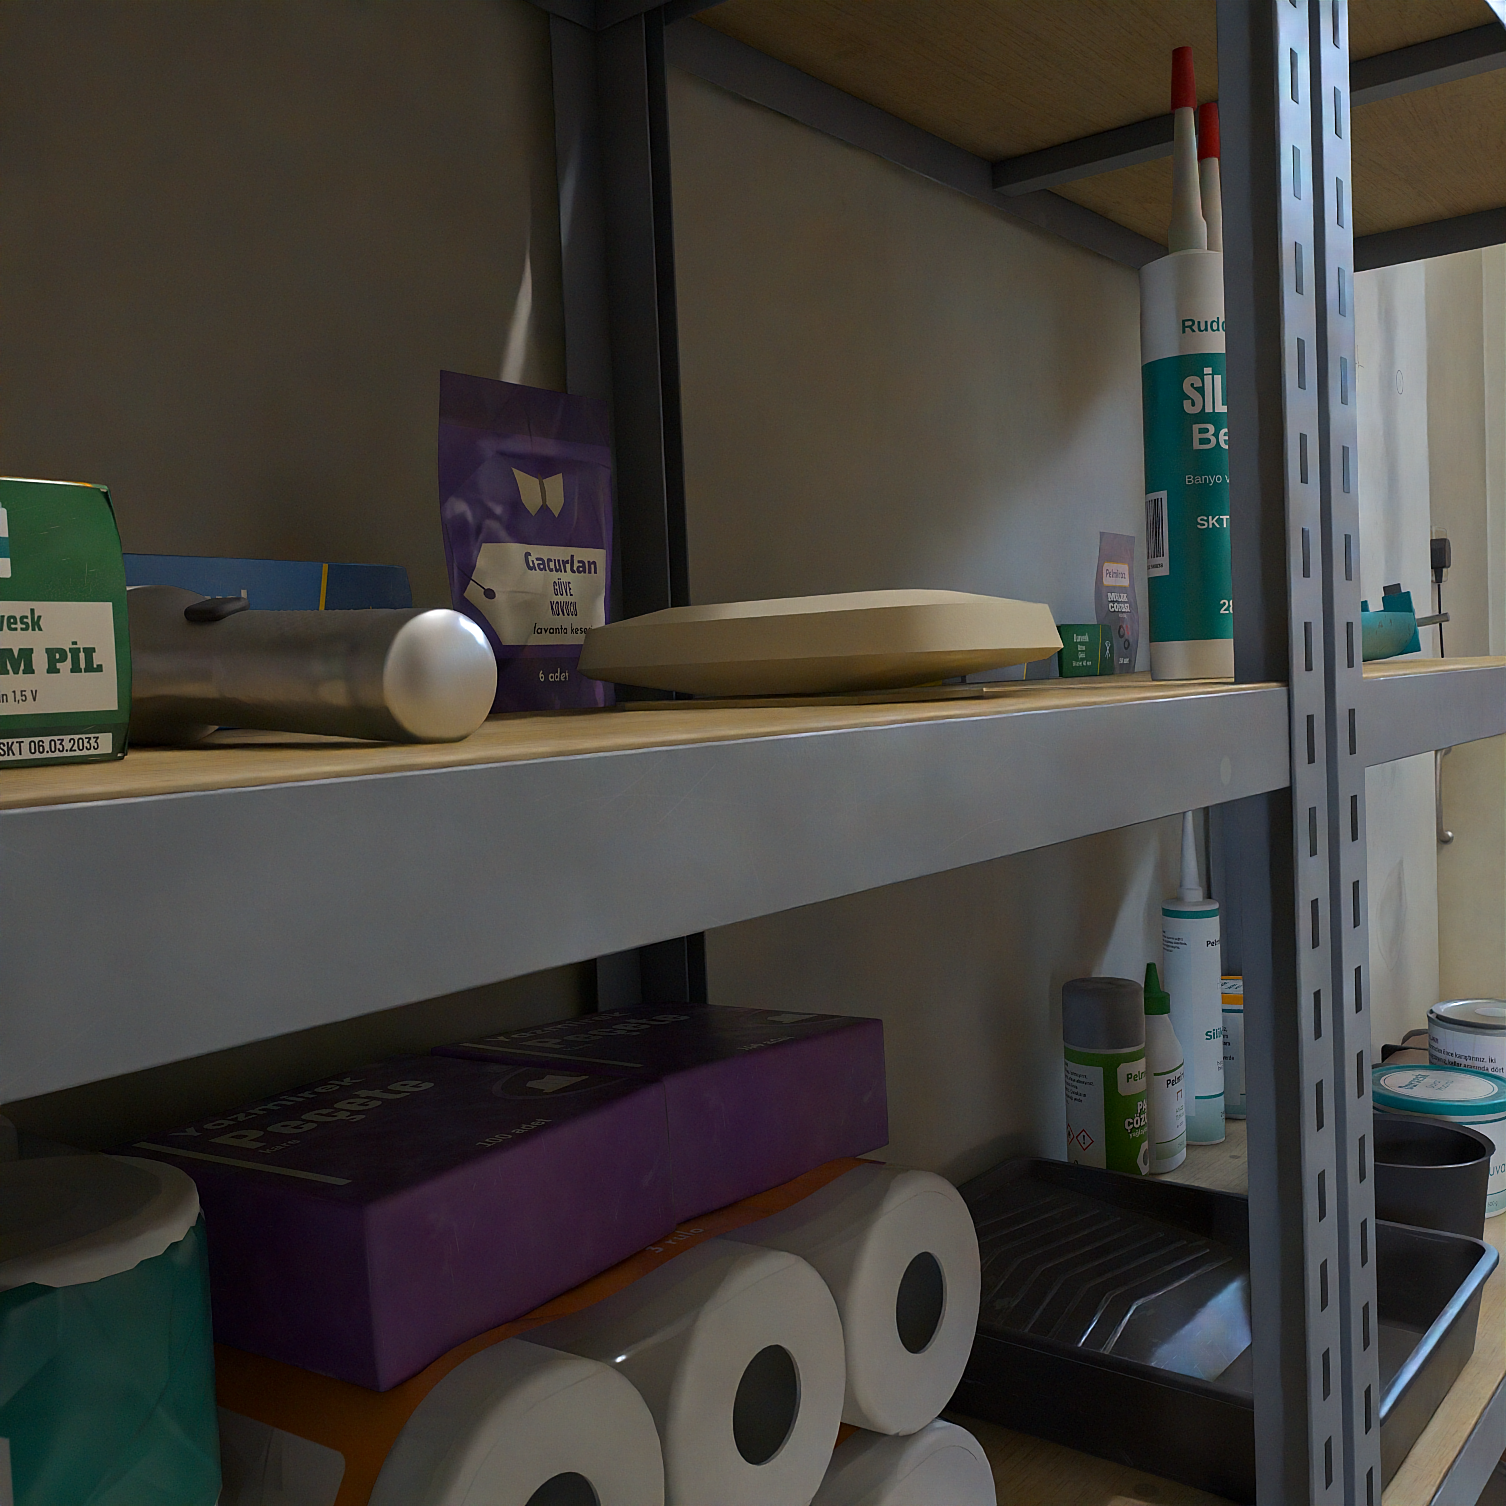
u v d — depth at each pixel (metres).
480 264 0.811
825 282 1.061
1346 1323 0.654
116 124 0.650
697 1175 0.601
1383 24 0.969
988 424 1.241
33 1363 0.362
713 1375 0.529
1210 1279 0.975
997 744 0.416
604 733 0.345
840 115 1.041
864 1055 0.687
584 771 0.290
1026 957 1.290
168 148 0.669
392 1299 0.465
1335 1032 0.649
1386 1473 0.769
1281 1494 0.660
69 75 0.634
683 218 0.942
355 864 0.248
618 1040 0.677
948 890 1.190
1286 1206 0.650
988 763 0.412
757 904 0.332
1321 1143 0.622
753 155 0.998
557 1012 0.855
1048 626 0.546
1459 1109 1.122
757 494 1.000
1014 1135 1.273
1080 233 1.329
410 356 0.774
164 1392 0.391
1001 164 1.198
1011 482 1.272
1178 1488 0.786
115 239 0.650
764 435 1.006
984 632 0.513
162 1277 0.392
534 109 0.843
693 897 0.315
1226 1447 0.766
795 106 1.000
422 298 0.781
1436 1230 0.952
